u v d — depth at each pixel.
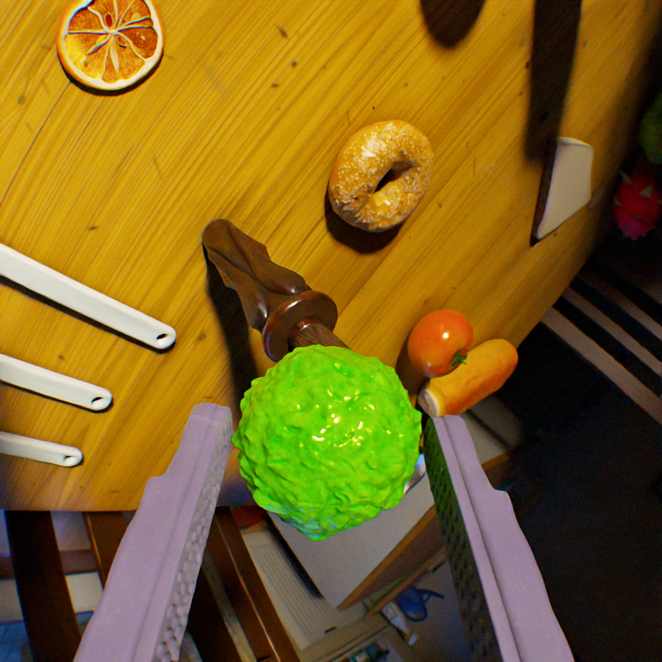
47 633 0.332
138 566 0.081
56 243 0.220
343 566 1.441
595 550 2.153
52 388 0.265
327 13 0.227
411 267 0.437
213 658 0.454
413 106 0.309
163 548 0.086
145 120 0.210
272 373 0.134
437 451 0.128
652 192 0.579
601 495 2.213
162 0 0.175
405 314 0.485
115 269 0.254
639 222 0.597
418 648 2.517
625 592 2.005
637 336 1.978
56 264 0.227
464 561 0.096
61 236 0.220
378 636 2.373
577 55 0.377
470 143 0.372
